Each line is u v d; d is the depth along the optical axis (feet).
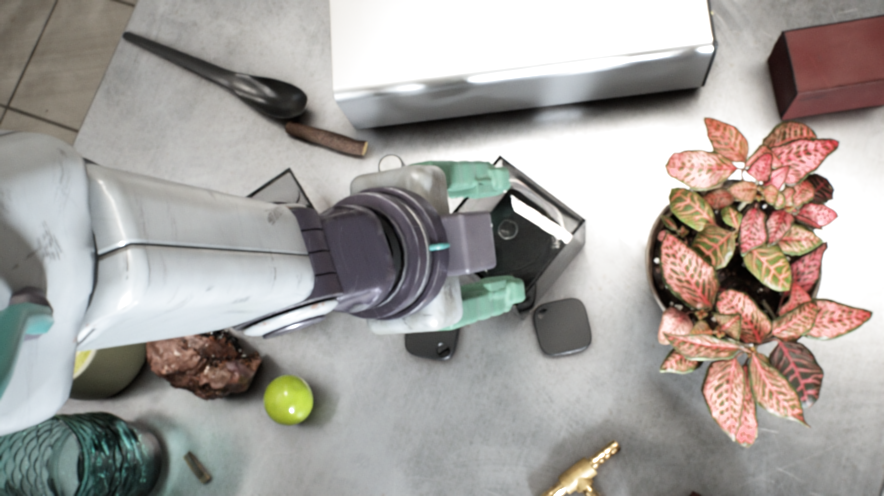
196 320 0.888
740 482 1.937
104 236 0.649
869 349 1.954
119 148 2.391
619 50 1.941
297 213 1.139
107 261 0.648
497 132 2.218
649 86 2.080
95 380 2.074
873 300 1.976
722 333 1.588
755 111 2.118
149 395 2.216
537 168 2.178
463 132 2.233
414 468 2.064
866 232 2.012
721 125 1.761
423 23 2.037
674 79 2.048
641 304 2.061
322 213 1.341
